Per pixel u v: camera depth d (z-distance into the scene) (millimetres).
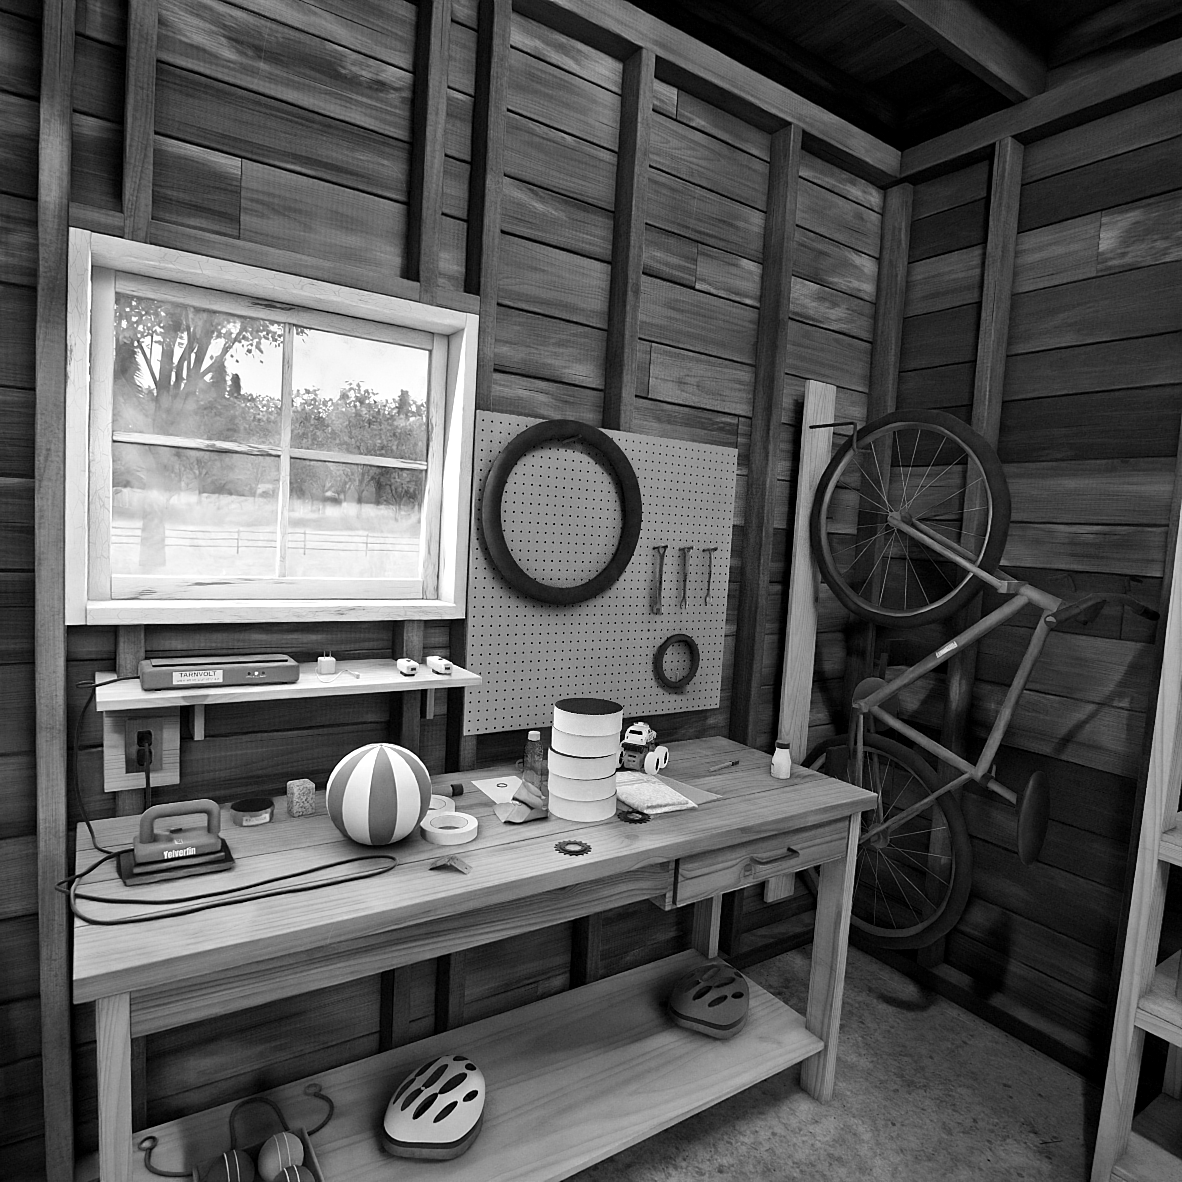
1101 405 2309
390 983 1997
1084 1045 2288
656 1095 1853
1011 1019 2430
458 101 1937
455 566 1958
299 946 1203
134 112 1477
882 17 2401
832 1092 2141
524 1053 1978
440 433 2003
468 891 1365
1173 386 2152
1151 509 2198
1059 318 2409
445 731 2099
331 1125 1697
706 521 2400
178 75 1594
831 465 2570
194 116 1619
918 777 2310
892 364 2863
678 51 2177
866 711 2462
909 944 2322
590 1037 2057
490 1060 1943
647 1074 1925
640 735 2087
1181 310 2132
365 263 1852
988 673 2607
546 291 2133
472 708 2010
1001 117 2458
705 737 2653
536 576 2078
